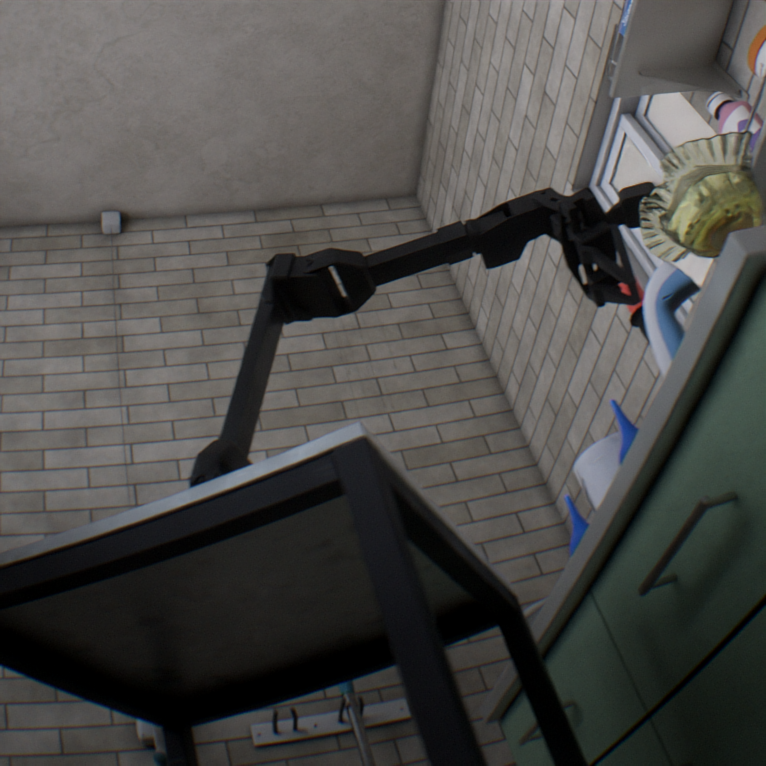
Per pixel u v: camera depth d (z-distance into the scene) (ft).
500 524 6.670
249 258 9.134
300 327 8.390
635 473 2.581
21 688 4.853
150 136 8.942
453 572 2.486
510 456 7.293
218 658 2.663
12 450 6.656
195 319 8.302
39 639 2.330
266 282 3.599
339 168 9.824
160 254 9.008
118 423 7.109
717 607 2.218
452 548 2.386
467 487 6.975
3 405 7.041
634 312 3.597
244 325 8.321
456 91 8.890
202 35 8.524
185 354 7.906
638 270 5.869
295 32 8.792
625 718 2.671
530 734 3.212
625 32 4.580
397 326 8.542
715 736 2.136
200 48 8.590
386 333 8.447
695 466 2.385
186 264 8.936
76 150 8.783
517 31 7.418
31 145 8.606
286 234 9.524
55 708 4.779
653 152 5.834
